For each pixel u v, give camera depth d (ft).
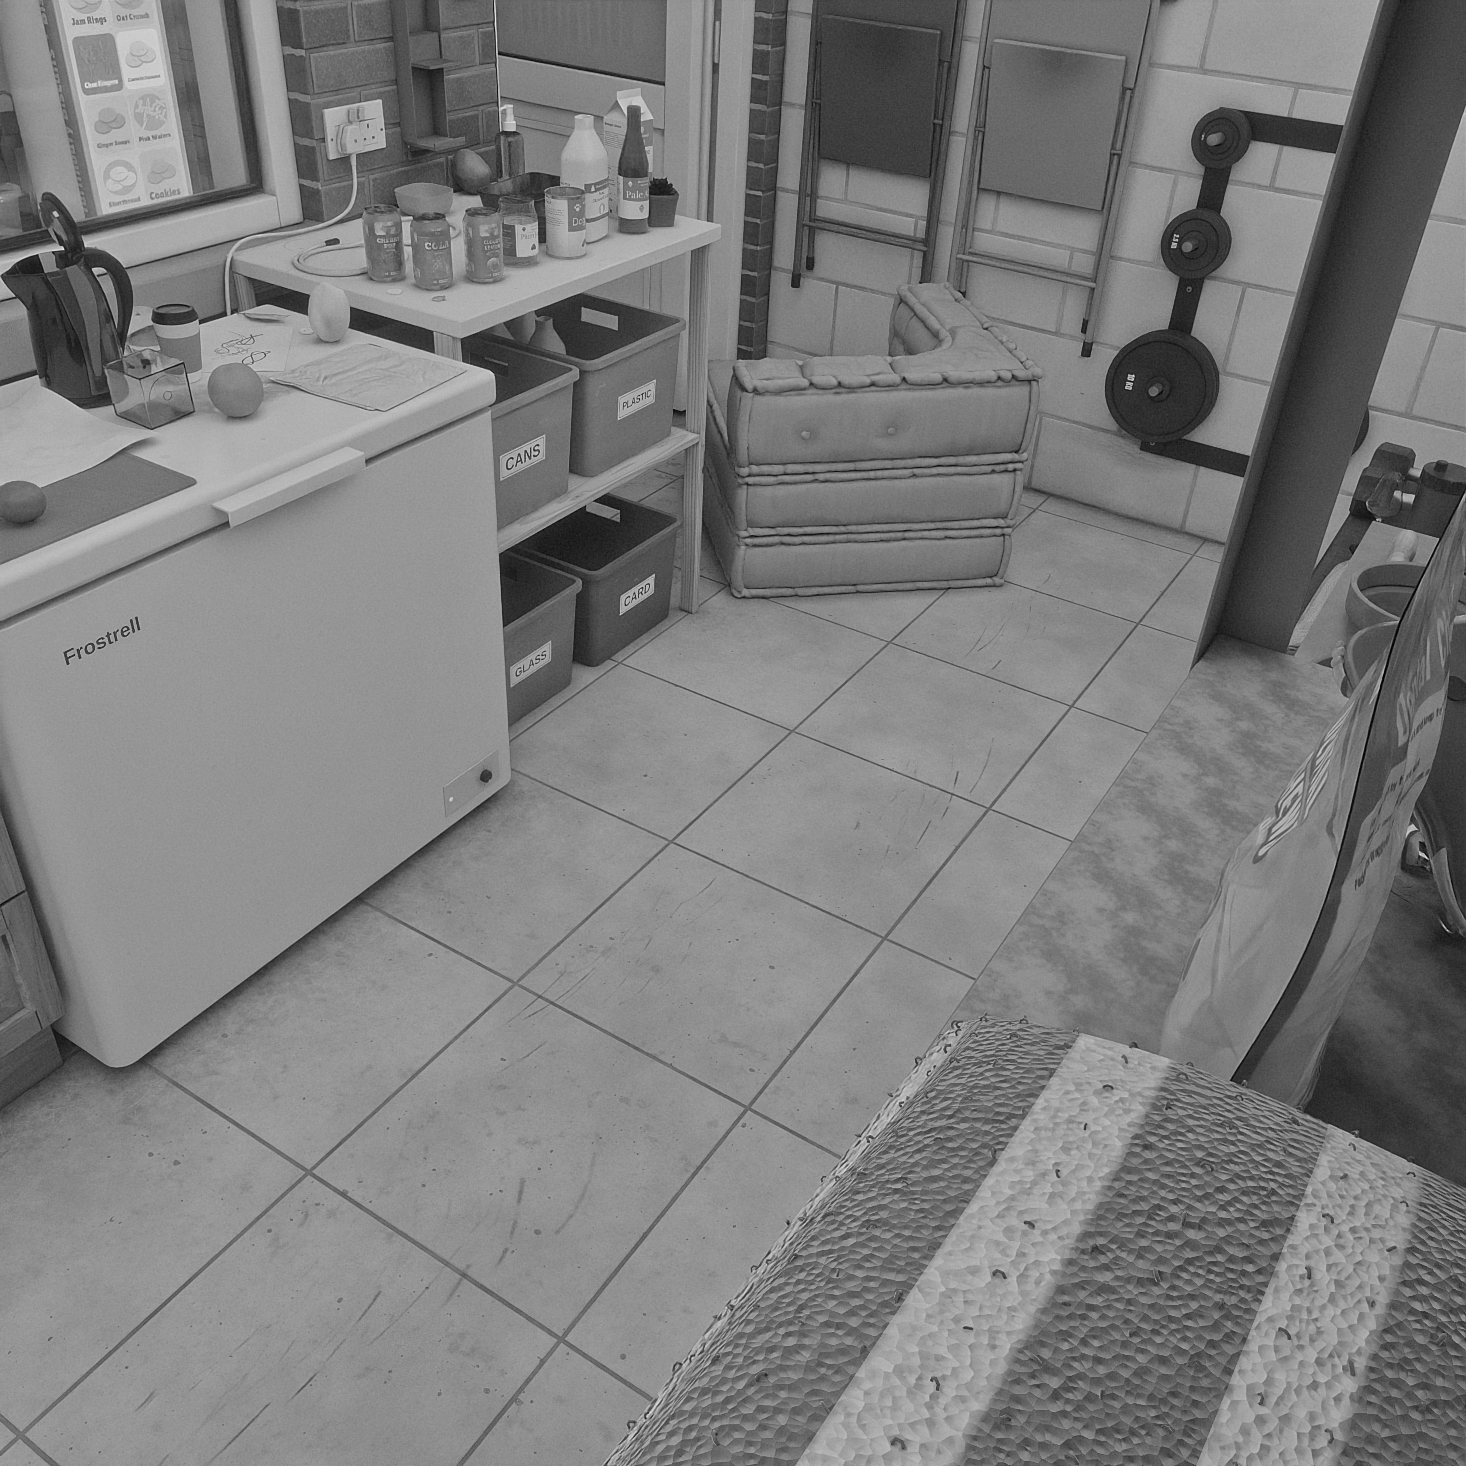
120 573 5.623
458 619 7.587
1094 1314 0.816
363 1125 6.564
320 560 6.527
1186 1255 0.840
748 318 13.418
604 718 9.474
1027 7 10.794
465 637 7.698
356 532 6.669
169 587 5.823
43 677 5.448
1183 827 1.751
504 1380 5.563
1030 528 12.252
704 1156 6.513
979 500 10.782
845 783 8.995
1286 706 2.000
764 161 12.573
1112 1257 0.845
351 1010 7.160
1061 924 1.590
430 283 7.580
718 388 11.547
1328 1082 1.412
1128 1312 0.814
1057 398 12.366
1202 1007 1.143
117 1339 5.625
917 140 11.793
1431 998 1.520
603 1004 7.282
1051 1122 0.936
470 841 8.326
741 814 8.672
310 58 8.039
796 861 8.322
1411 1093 1.405
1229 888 1.176
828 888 8.133
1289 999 1.043
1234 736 1.928
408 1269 5.950
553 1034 7.092
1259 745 1.913
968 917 7.985
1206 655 2.108
